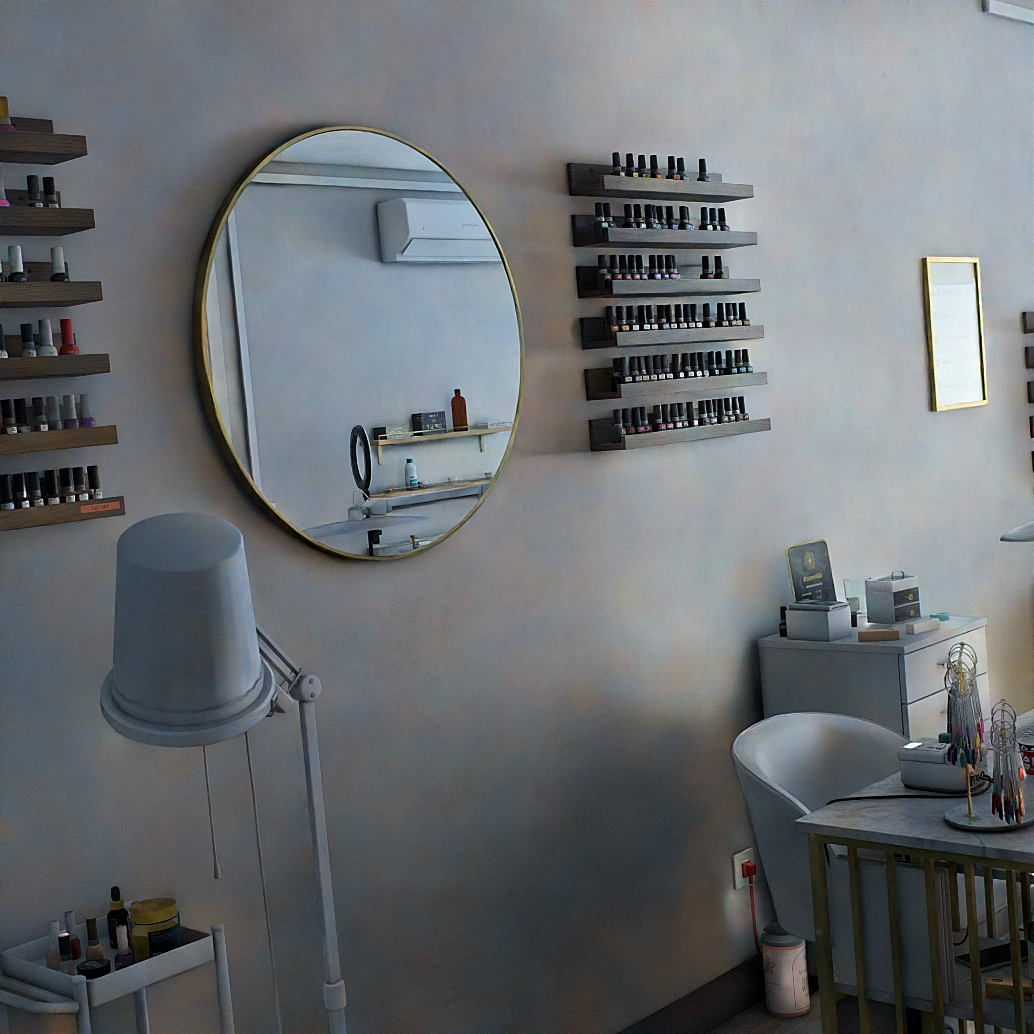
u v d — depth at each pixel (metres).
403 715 3.104
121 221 2.647
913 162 4.622
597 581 3.544
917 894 2.593
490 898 3.278
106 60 2.629
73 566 2.572
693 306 3.703
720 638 3.886
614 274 3.488
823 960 2.702
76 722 2.572
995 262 5.000
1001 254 5.031
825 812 2.723
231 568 2.101
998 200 5.020
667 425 3.611
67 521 2.451
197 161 2.761
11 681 2.488
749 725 3.972
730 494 3.925
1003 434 5.025
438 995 3.164
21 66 2.515
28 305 2.476
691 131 3.825
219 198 2.795
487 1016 3.267
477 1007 3.245
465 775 3.228
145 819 2.666
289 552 2.900
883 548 4.468
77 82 2.588
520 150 3.374
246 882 2.819
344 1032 2.512
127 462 2.649
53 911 2.537
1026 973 2.680
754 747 3.325
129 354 2.655
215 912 2.769
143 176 2.679
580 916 3.486
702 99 3.859
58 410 2.476
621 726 3.600
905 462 4.565
